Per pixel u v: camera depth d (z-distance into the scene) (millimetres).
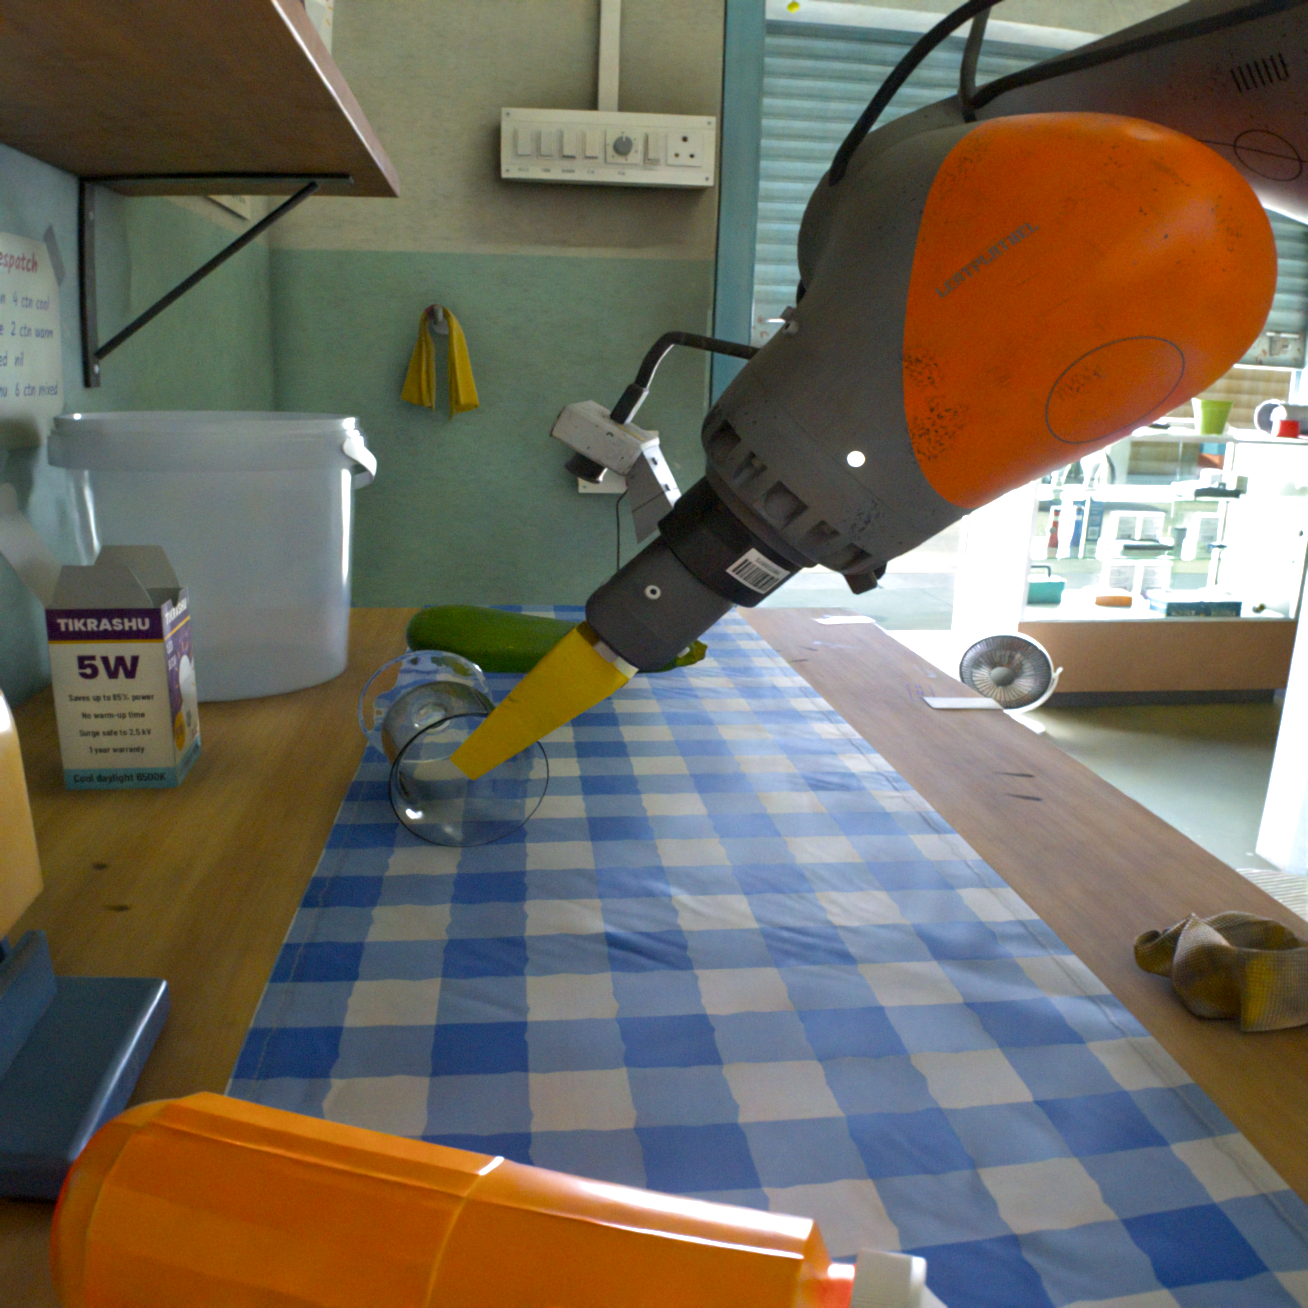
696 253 1498
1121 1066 333
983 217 351
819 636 914
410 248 1456
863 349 375
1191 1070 330
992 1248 256
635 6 1408
